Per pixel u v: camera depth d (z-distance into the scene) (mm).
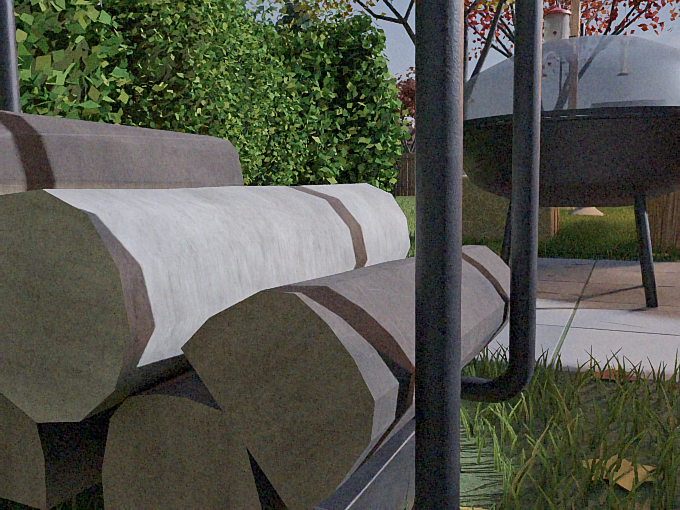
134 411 302
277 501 291
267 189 441
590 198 1392
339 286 295
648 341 1062
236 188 410
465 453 624
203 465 288
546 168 1326
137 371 282
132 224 286
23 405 298
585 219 4621
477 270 500
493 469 588
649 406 710
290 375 264
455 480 285
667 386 826
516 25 496
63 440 331
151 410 297
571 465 594
